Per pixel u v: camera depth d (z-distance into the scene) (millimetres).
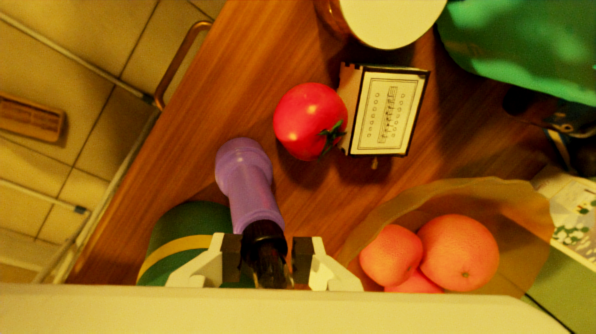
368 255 277
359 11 172
